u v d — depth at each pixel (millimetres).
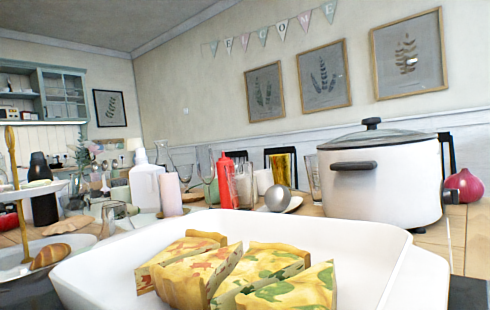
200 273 248
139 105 4482
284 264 246
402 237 252
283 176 928
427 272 180
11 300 310
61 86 3646
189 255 302
